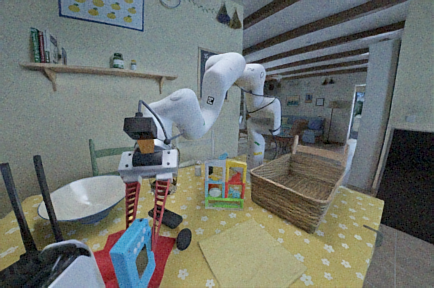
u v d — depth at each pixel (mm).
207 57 1607
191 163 1178
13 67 796
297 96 5921
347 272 277
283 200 448
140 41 1222
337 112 4761
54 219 287
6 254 282
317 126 5027
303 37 2452
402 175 1121
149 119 209
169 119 330
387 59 1581
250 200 569
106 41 1080
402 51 1436
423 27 1299
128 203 217
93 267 170
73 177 1107
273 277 279
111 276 260
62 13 875
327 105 5011
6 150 837
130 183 233
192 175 778
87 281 158
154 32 1271
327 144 4776
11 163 861
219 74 391
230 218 469
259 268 301
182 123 337
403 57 1437
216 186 603
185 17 1397
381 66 1642
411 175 1075
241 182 484
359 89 5333
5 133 823
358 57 3028
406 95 1456
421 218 1040
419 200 1044
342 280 262
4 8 740
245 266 306
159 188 243
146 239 179
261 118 737
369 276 810
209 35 1582
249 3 1690
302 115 5835
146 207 506
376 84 1713
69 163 1078
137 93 1294
